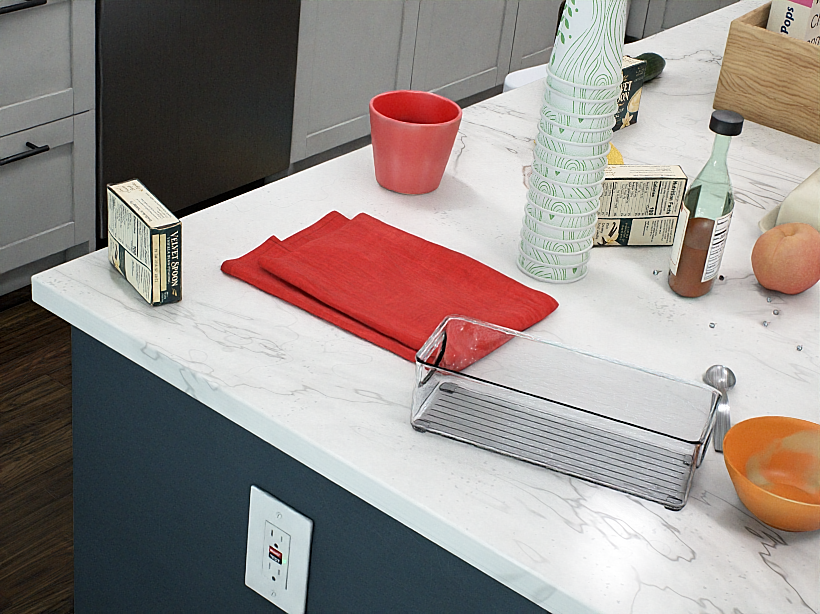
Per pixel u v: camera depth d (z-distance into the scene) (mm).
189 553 1561
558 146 1552
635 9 4770
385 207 1741
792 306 1637
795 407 1459
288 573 1454
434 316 1519
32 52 2951
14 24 2890
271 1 3408
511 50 4303
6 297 3239
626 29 4816
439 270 1600
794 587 1221
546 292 1606
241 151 3533
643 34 4790
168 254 1471
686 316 1593
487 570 1237
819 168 1826
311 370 1425
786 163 1979
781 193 1894
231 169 3530
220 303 1514
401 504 1277
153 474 1555
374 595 1390
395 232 1654
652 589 1200
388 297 1542
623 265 1679
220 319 1488
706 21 2455
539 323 1547
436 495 1277
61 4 2961
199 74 3318
